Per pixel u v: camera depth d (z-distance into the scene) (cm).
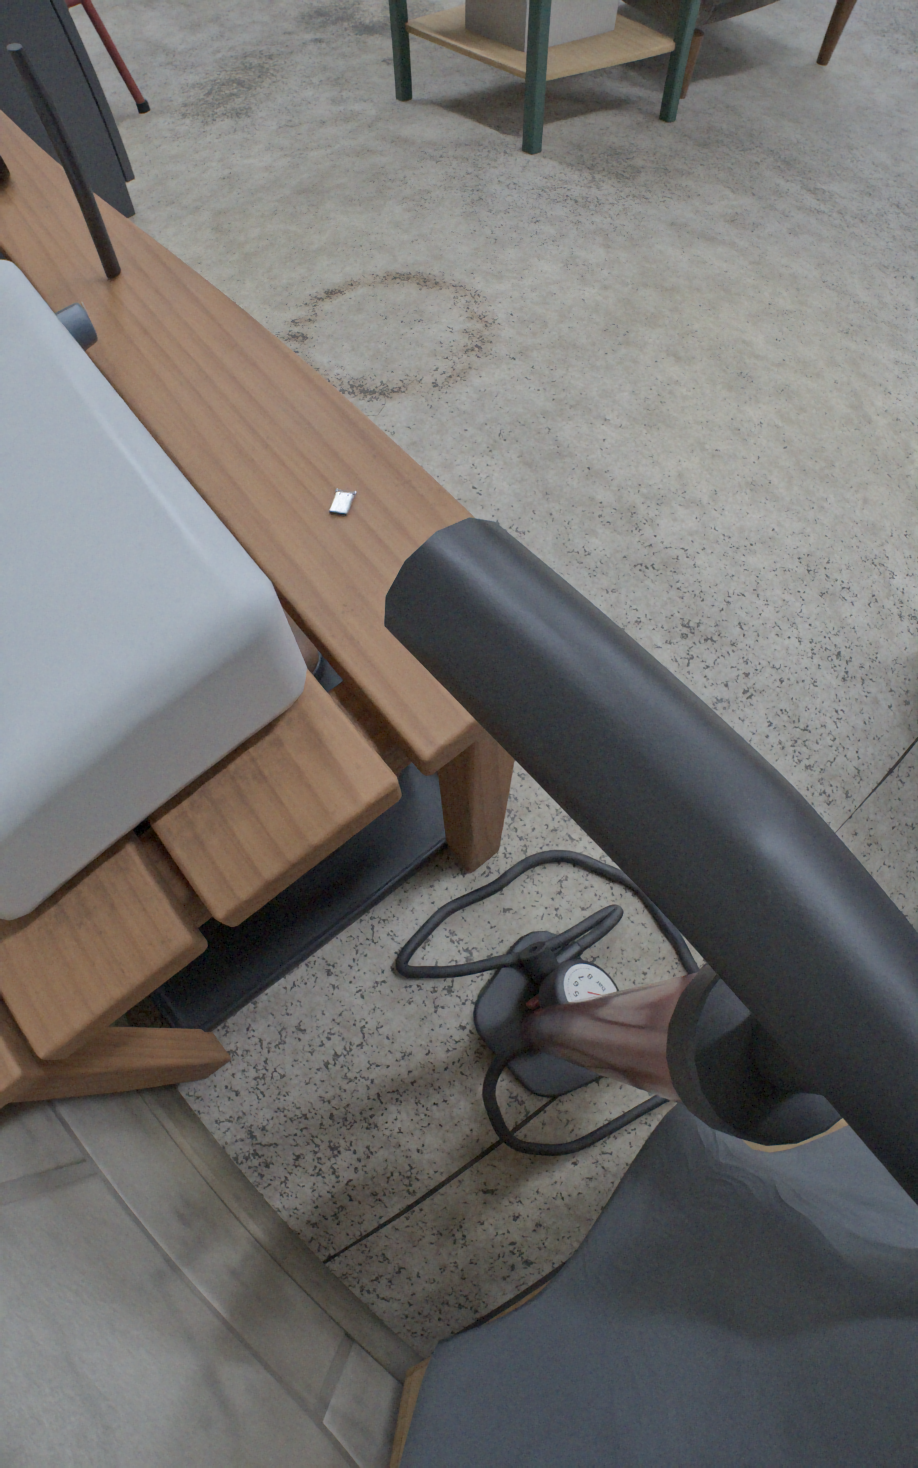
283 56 135.9
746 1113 13.6
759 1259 17.0
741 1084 13.8
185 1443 26.8
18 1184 32.3
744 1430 14.1
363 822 29.2
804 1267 14.6
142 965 26.0
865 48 142.6
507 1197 61.5
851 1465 11.3
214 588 21.8
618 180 110.9
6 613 21.6
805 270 103.3
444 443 87.7
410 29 107.8
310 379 35.0
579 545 83.1
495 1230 60.4
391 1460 35.2
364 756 28.7
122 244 40.4
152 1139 52.8
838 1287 12.9
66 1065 35.6
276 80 130.6
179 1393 28.9
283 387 34.8
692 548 83.2
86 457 23.6
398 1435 37.7
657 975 68.3
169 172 115.2
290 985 67.9
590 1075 64.0
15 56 25.9
